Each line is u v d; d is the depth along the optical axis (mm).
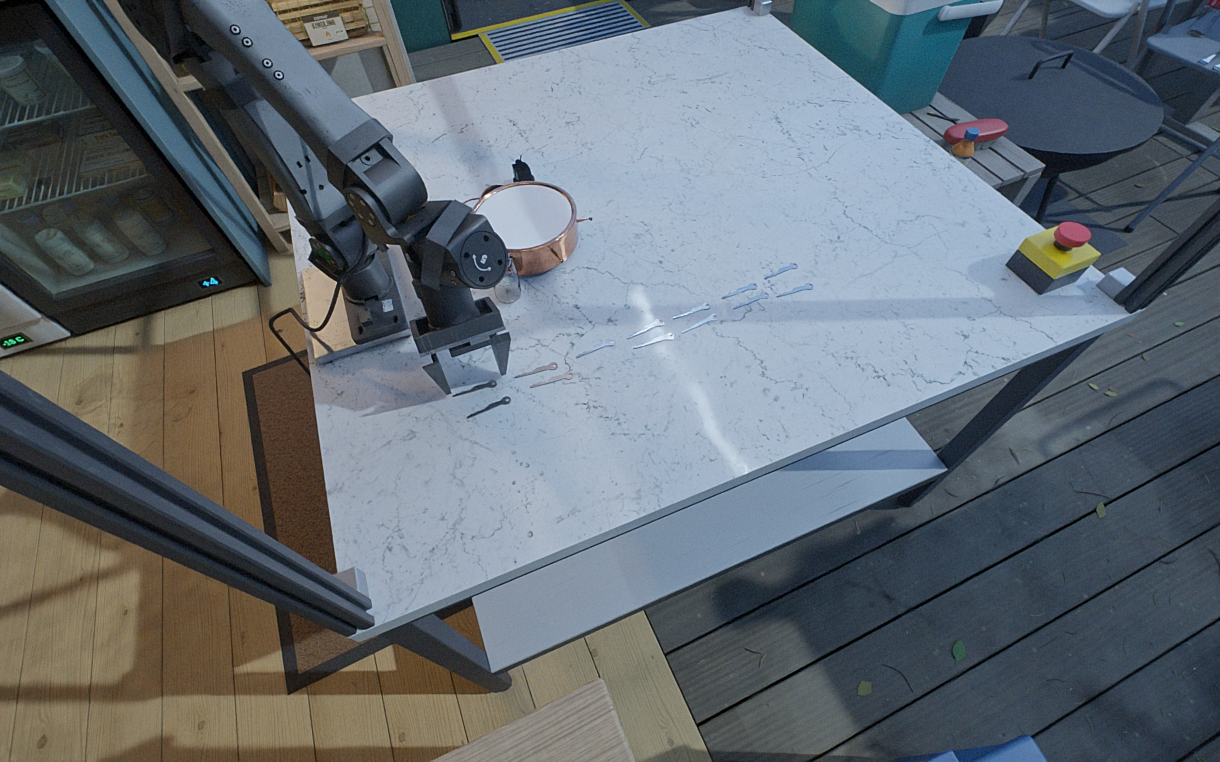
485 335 642
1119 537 1330
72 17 1221
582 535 628
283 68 503
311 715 1177
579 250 883
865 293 815
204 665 1237
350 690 1200
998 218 894
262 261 1878
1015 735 1120
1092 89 1532
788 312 799
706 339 777
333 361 776
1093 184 2039
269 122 603
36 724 1183
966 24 1274
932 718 1140
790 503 1161
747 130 1048
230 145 2031
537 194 877
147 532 329
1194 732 1113
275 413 1592
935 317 786
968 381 725
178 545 352
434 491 663
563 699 387
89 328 1766
